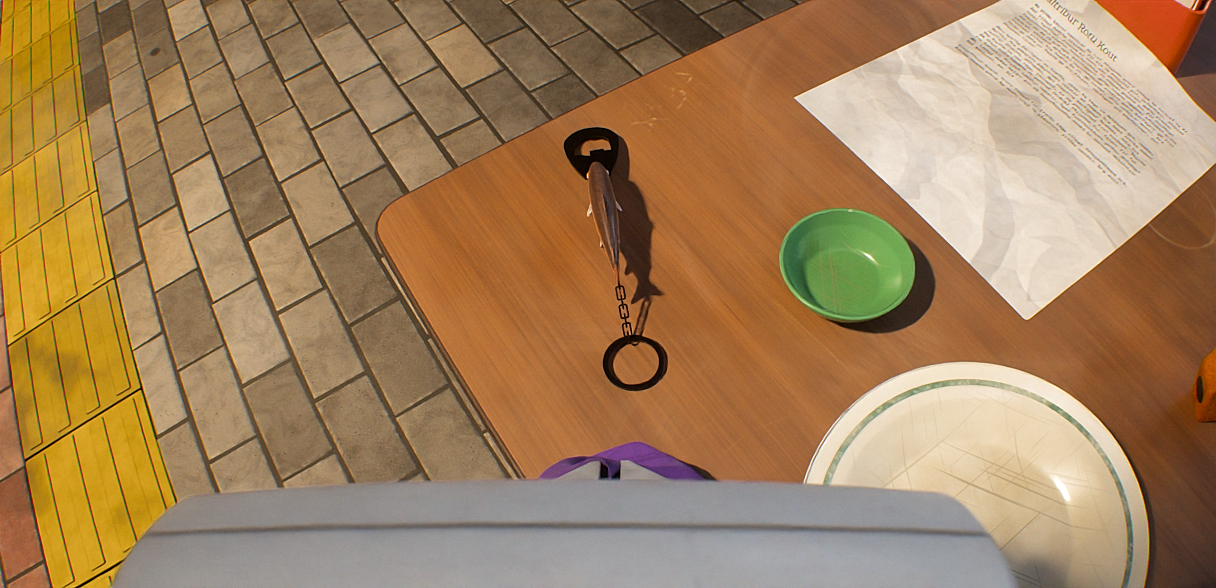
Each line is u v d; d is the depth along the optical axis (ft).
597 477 0.719
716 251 1.579
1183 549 1.165
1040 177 1.641
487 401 1.424
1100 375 1.371
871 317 1.389
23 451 4.126
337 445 4.093
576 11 5.985
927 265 1.533
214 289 4.715
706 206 1.643
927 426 1.311
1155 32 1.744
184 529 0.169
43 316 4.680
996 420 1.304
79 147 5.615
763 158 1.709
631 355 1.460
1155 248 1.523
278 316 4.582
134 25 6.538
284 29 6.196
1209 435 1.277
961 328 1.449
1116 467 1.207
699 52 1.913
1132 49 1.820
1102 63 1.849
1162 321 1.423
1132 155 1.668
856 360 1.427
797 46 1.910
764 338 1.464
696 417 1.385
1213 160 1.652
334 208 5.020
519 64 5.676
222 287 4.720
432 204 1.689
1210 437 1.275
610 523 0.168
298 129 5.466
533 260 1.591
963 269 1.523
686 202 1.652
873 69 1.850
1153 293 1.461
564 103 5.415
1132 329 1.419
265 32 6.194
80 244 5.031
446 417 4.155
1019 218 1.582
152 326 4.584
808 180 1.668
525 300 1.540
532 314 1.521
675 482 0.190
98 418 4.232
